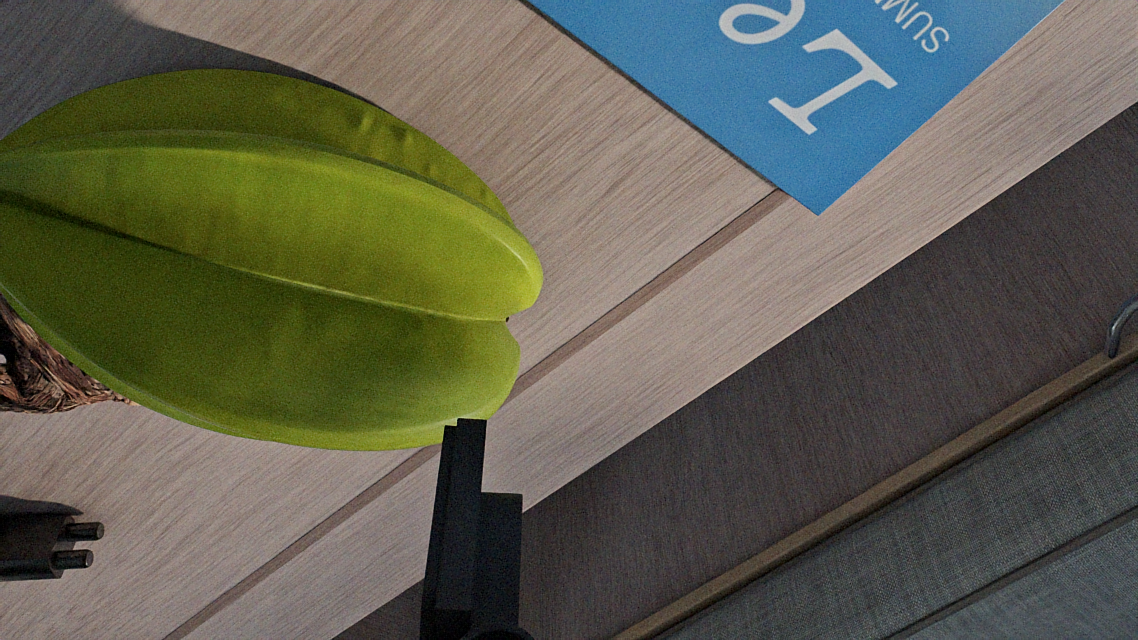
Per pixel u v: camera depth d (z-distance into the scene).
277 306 0.194
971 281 0.736
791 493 0.735
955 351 0.708
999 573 0.580
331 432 0.188
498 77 0.235
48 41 0.215
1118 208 0.684
